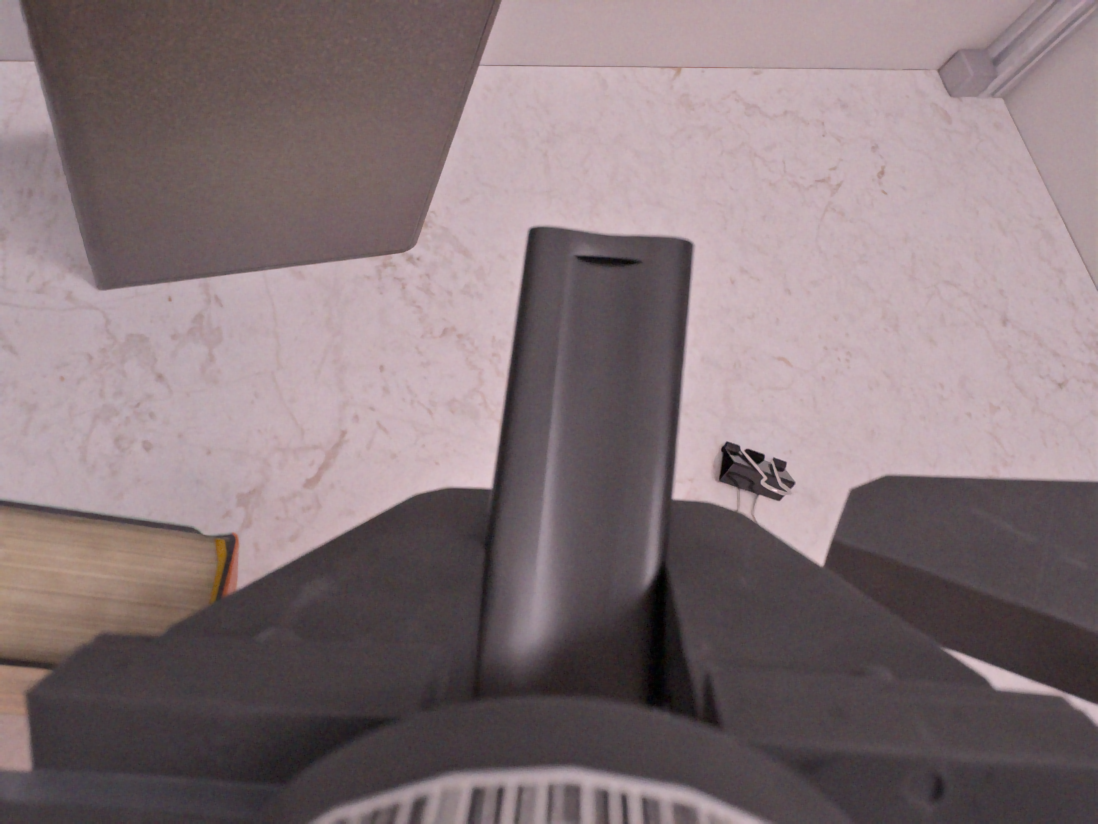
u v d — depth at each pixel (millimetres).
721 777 58
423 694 80
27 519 220
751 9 624
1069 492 145
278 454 466
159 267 465
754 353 587
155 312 474
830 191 665
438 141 439
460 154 573
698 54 655
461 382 514
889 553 143
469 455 499
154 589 223
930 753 75
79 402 445
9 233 465
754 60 680
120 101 348
